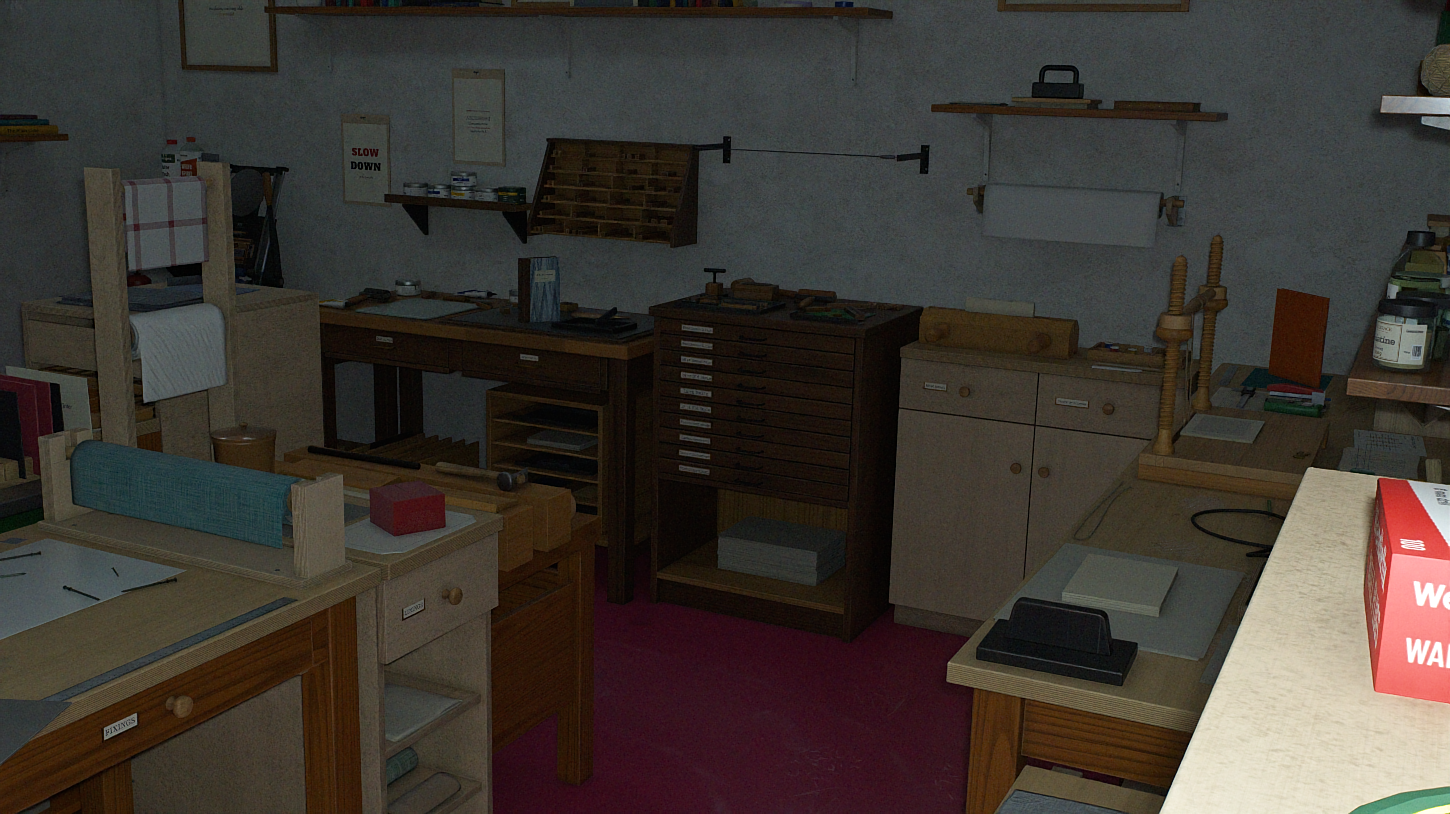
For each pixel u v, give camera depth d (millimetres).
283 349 3629
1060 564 2414
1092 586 2265
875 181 4696
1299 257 4164
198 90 5926
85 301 3414
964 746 3777
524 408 5064
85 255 5766
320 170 5716
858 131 4691
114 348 2738
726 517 5060
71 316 3557
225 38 5800
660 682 4128
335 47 5574
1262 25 4098
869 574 4539
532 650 3277
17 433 2782
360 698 2584
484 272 5451
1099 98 4334
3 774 1886
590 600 3455
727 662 4282
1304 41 4058
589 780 3544
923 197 4633
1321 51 4043
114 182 2669
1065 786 1871
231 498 2436
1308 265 4158
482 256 5442
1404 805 253
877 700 4045
